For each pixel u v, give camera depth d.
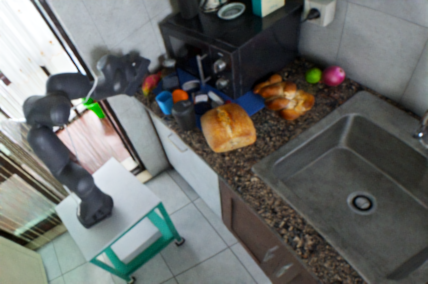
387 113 0.566
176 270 1.523
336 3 0.577
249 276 1.260
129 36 1.126
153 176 1.961
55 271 2.068
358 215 0.627
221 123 0.821
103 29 1.078
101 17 1.038
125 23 1.078
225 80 0.882
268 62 0.810
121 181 1.277
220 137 0.822
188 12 0.941
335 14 0.602
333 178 0.718
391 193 0.584
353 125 0.659
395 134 0.533
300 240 0.597
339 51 0.665
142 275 1.637
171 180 1.862
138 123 1.528
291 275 0.796
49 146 0.871
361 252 0.582
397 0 0.407
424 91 0.456
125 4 1.018
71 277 1.951
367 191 0.634
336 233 0.546
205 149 0.915
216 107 0.965
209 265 1.420
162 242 1.471
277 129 0.777
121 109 1.422
